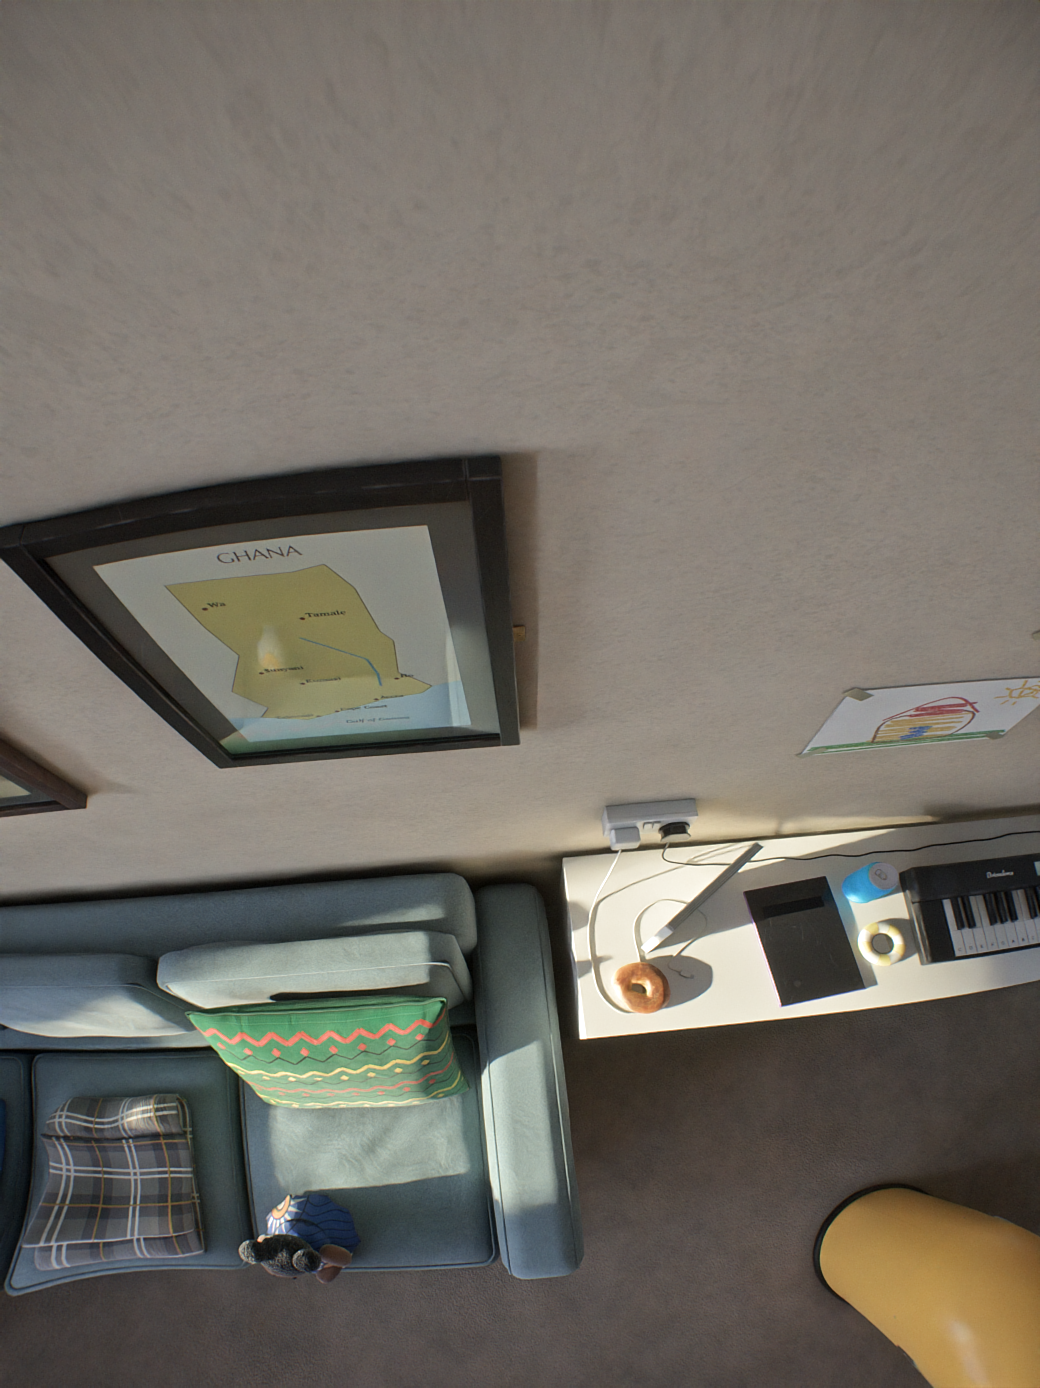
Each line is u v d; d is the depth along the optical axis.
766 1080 2.030
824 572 0.623
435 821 1.202
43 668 0.634
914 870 1.400
